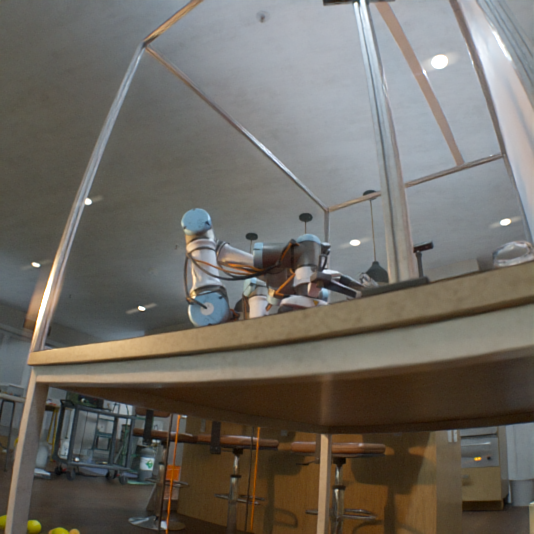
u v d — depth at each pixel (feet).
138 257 14.526
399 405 2.553
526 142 1.987
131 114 8.134
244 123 8.268
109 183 10.451
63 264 2.617
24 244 14.220
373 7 5.634
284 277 3.421
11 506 1.854
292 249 3.091
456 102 7.169
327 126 8.174
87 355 1.825
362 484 6.743
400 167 1.320
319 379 1.145
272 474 8.031
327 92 7.352
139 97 7.695
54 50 6.563
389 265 1.149
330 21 5.961
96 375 1.766
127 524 7.045
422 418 3.562
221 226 12.162
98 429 24.280
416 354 0.927
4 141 8.909
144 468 14.240
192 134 8.648
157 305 19.282
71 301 20.014
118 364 1.685
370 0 1.884
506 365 1.390
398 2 5.489
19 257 15.385
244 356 1.264
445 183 9.474
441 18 5.616
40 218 12.349
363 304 1.041
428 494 5.924
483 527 7.453
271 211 11.249
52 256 15.026
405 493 6.179
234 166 9.582
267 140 8.697
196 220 3.256
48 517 6.239
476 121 7.528
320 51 6.522
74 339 25.422
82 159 9.551
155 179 10.211
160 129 8.536
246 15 5.972
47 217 12.266
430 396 2.144
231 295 17.299
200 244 3.205
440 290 0.922
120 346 1.671
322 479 4.515
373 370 0.997
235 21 6.085
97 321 23.013
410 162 8.930
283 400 2.487
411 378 1.631
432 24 5.747
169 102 7.809
